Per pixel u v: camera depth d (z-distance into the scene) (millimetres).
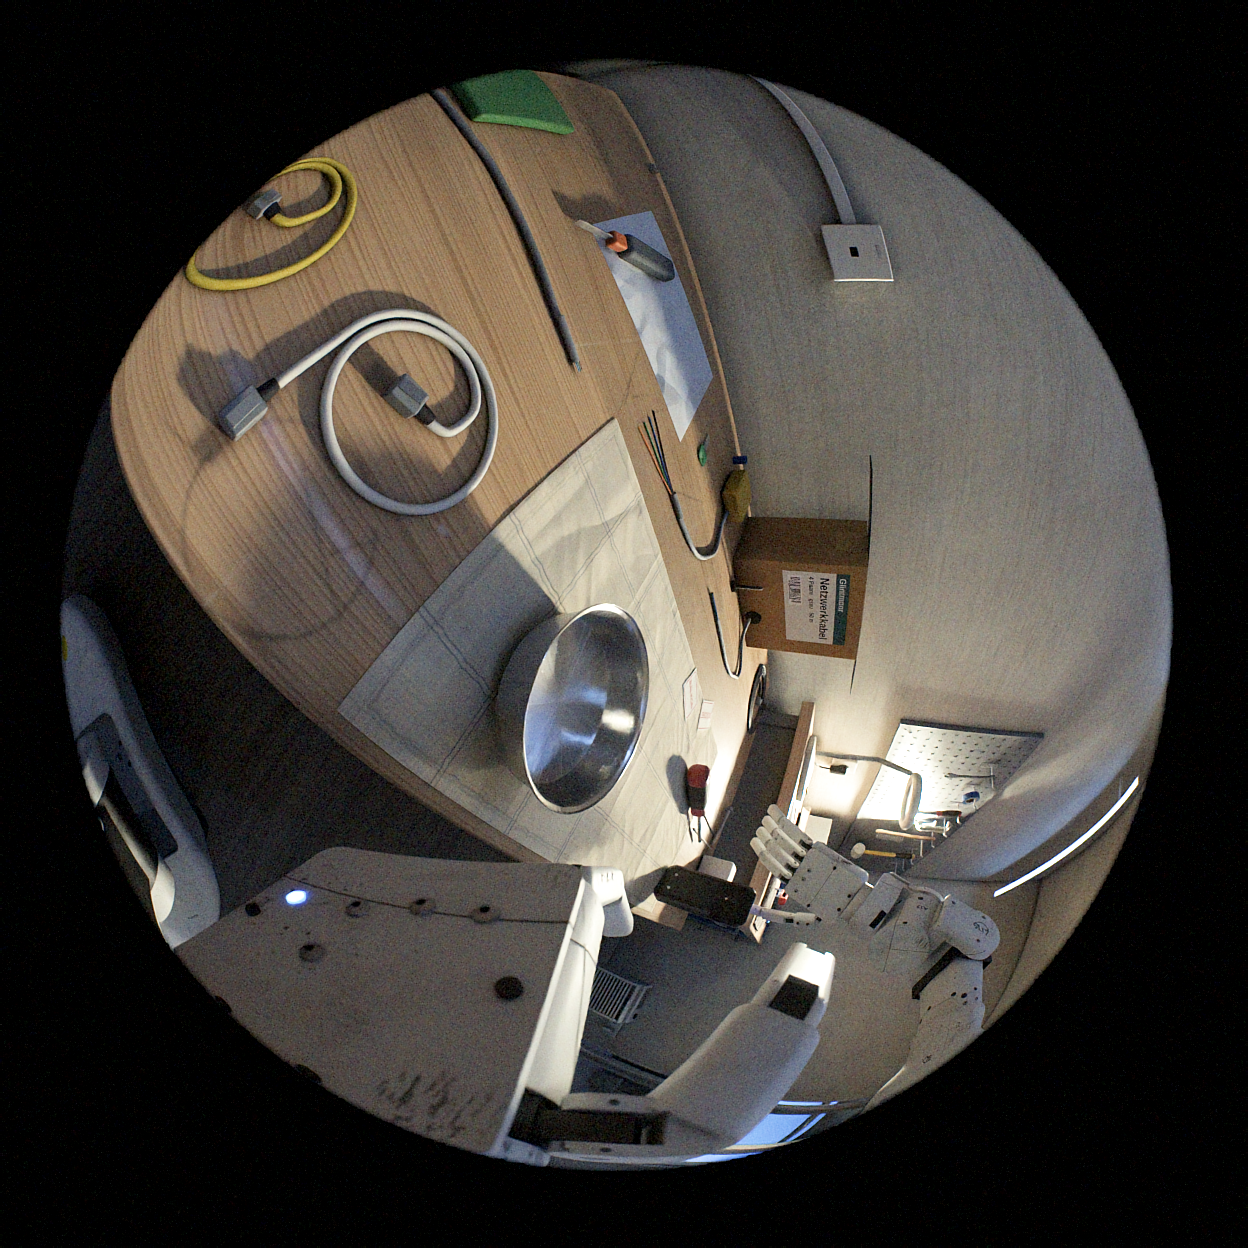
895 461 515
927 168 135
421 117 81
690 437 435
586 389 271
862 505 596
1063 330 190
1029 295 201
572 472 268
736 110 206
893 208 245
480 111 104
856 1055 1005
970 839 1171
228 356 84
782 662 961
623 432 318
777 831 470
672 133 276
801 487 630
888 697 871
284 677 128
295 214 74
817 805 1464
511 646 237
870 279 331
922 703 828
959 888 1506
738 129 239
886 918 322
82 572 234
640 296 318
